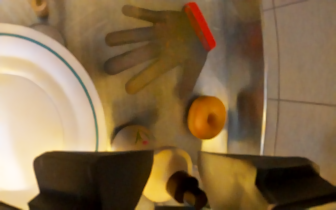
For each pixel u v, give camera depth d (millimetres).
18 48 122
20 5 157
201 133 314
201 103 311
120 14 239
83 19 210
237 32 348
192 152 359
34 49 131
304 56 257
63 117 166
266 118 335
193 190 136
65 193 50
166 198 168
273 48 308
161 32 262
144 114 286
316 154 258
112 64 226
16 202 132
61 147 167
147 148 199
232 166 64
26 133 144
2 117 128
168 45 272
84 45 218
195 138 358
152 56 263
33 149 149
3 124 129
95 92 170
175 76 311
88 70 226
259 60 318
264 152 364
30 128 146
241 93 372
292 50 275
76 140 169
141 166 93
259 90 331
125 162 72
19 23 162
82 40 215
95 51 228
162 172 158
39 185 50
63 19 195
